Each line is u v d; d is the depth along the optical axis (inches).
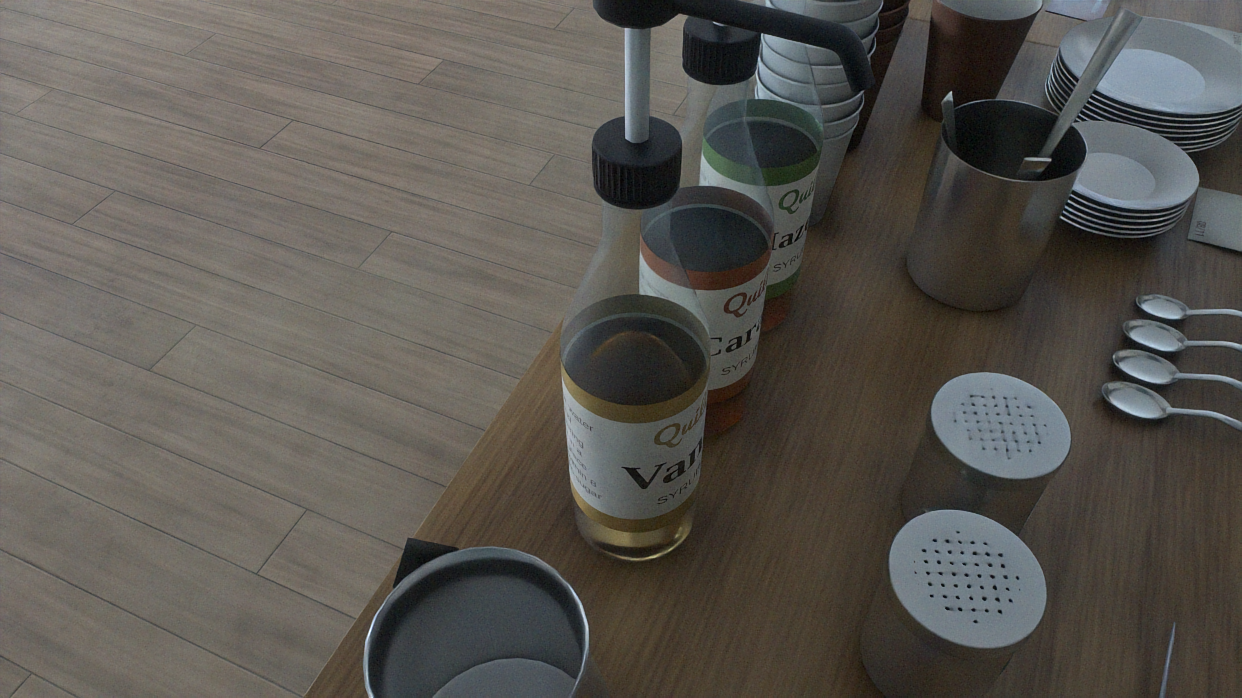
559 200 88.47
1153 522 22.25
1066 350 26.01
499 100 100.05
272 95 101.03
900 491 22.90
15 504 65.89
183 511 65.39
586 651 14.78
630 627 20.55
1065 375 25.39
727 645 20.25
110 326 77.66
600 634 20.45
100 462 68.29
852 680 19.71
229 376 73.83
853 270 28.28
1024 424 19.99
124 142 95.35
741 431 24.18
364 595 60.94
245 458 68.44
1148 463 23.41
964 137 26.73
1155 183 28.95
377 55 106.46
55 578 61.94
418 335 76.70
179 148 94.57
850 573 21.40
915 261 27.44
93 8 114.39
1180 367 25.55
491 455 23.72
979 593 17.27
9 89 102.22
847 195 30.72
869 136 32.96
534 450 23.82
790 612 20.76
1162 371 25.34
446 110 98.84
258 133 96.25
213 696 56.49
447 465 67.88
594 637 20.40
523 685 19.57
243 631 59.31
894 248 28.94
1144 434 24.02
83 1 115.62
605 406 17.45
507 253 83.44
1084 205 28.58
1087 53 33.09
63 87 102.41
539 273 81.64
